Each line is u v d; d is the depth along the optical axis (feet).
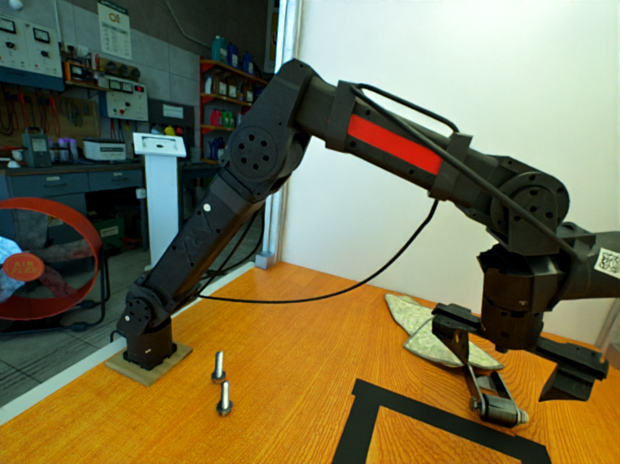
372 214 2.495
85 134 8.993
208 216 1.145
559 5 1.774
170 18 10.803
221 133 14.674
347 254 2.667
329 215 2.635
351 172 2.470
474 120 2.071
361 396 1.480
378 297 2.462
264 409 1.350
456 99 2.078
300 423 1.305
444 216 2.297
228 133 15.161
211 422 1.262
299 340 1.832
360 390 1.515
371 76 2.235
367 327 2.042
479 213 0.913
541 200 0.836
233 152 0.993
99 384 1.375
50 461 1.055
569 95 1.860
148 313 1.300
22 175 6.418
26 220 5.401
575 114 1.872
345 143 0.953
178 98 11.878
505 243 0.922
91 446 1.118
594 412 1.555
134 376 1.406
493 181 0.894
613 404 1.624
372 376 1.617
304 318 2.058
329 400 1.437
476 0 1.906
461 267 2.346
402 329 2.067
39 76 7.232
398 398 1.494
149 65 10.454
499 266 0.972
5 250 5.439
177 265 1.244
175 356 1.551
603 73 1.780
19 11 7.130
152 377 1.409
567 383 1.030
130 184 8.768
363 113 0.916
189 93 12.328
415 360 1.779
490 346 1.997
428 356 1.780
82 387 1.350
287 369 1.595
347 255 2.669
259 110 0.935
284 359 1.663
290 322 1.996
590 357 1.038
